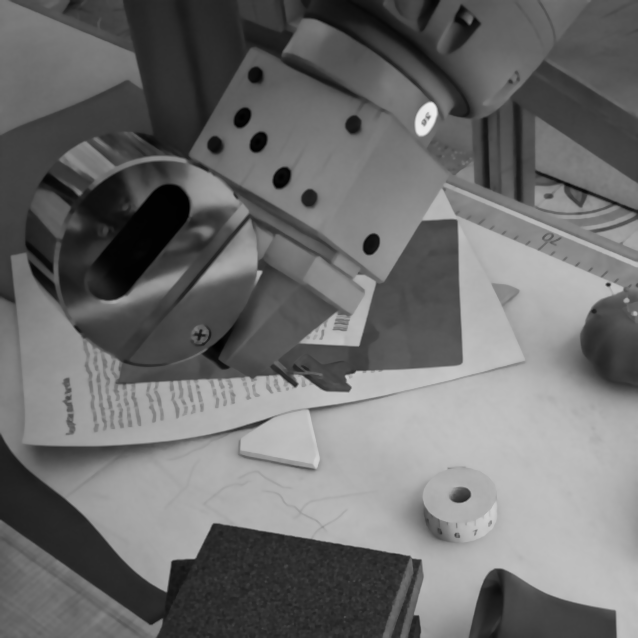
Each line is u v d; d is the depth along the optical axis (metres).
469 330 0.720
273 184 0.422
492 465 0.656
